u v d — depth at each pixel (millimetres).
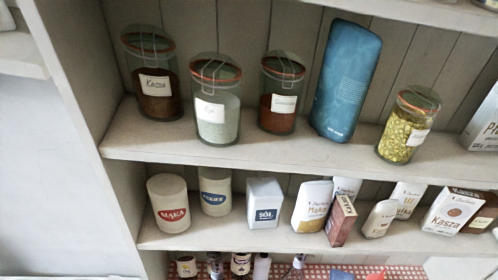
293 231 903
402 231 993
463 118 843
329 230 890
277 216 859
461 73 744
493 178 738
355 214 788
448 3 463
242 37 634
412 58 703
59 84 459
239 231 865
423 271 1448
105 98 587
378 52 554
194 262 1094
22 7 389
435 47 691
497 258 1054
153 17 596
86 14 520
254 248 840
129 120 623
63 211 997
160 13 593
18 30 529
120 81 667
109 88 607
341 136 682
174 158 584
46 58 433
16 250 1126
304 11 611
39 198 946
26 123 761
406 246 949
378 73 721
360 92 607
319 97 666
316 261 1344
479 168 760
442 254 967
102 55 578
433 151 776
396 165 697
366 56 561
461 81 759
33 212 989
